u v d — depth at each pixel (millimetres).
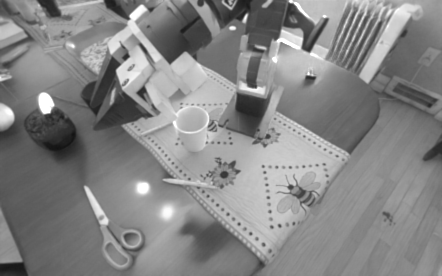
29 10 961
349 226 1217
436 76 1517
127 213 501
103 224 481
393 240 1172
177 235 473
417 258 1122
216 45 873
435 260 1116
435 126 1598
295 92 713
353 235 1190
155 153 589
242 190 526
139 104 205
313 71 772
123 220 493
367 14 1438
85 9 1075
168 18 217
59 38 928
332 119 646
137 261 445
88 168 570
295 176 544
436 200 1289
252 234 467
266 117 639
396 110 1692
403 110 1691
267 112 649
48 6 994
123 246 456
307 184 530
